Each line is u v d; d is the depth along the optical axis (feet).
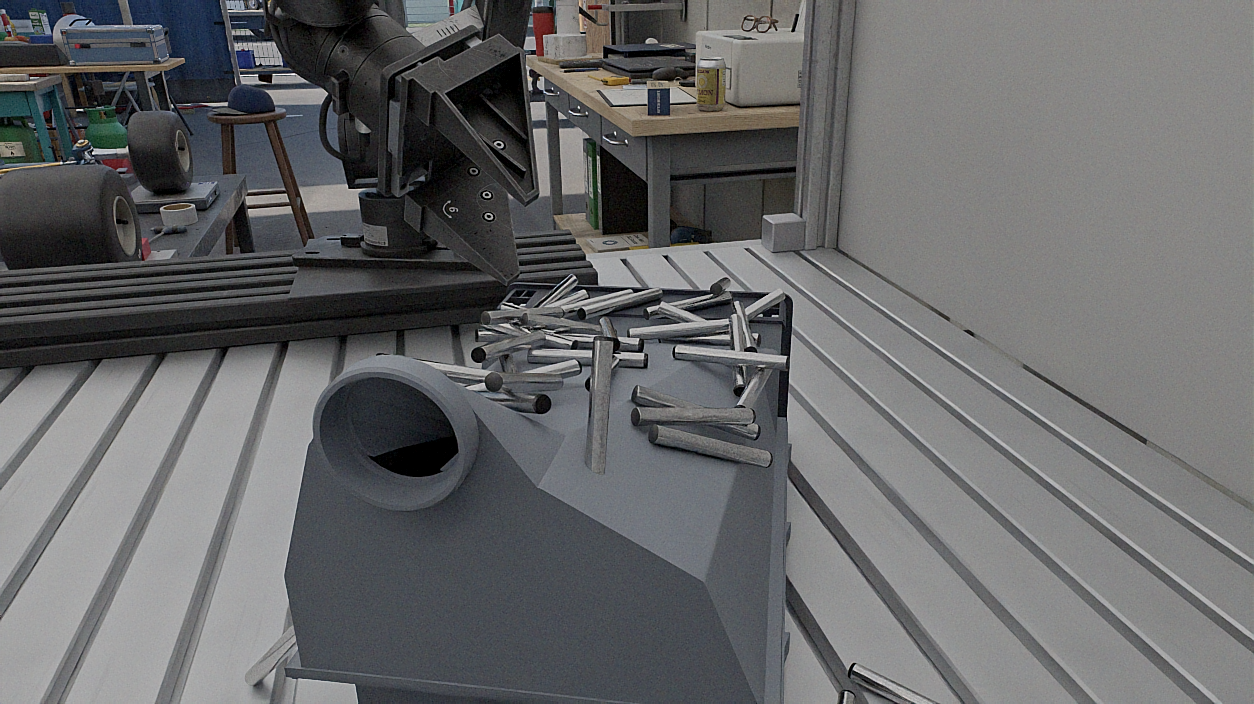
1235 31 1.715
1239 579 1.575
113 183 6.603
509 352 1.501
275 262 2.929
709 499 1.191
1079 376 2.214
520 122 1.709
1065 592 1.544
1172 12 1.847
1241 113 1.719
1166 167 1.897
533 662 1.115
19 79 16.054
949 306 2.733
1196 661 1.394
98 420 2.193
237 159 20.089
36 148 16.936
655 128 6.536
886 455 1.978
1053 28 2.180
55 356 2.502
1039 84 2.247
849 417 2.146
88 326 2.493
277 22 1.733
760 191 10.009
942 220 2.722
